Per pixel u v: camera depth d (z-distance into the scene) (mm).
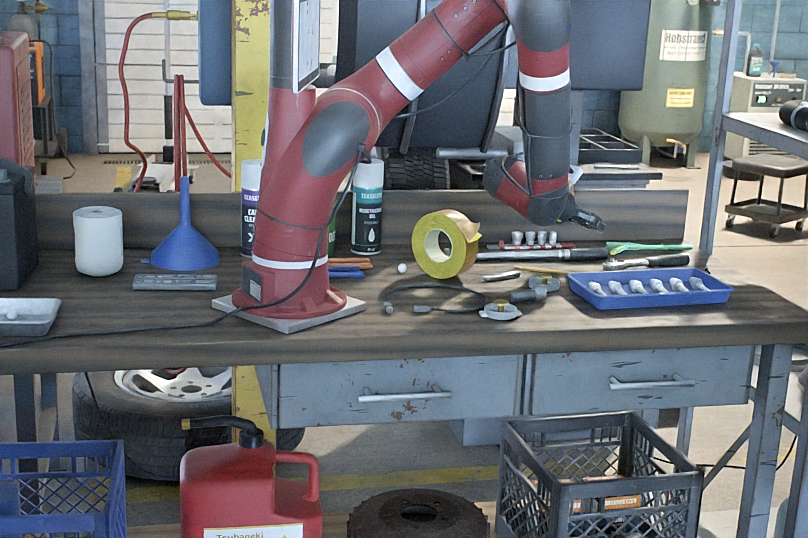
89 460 3456
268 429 2807
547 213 2194
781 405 2256
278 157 2002
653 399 2203
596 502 2584
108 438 3323
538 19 1948
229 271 2338
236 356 1954
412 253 2526
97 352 1899
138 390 3473
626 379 2177
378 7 2846
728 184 7859
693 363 2199
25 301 2023
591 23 3404
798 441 2378
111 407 3313
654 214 2716
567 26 1973
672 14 7934
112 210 2266
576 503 2558
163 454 3282
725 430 3864
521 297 2210
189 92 7983
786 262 5966
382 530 2413
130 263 2364
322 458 3534
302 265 2037
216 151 8137
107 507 2154
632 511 2380
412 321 2084
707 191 2738
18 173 2182
